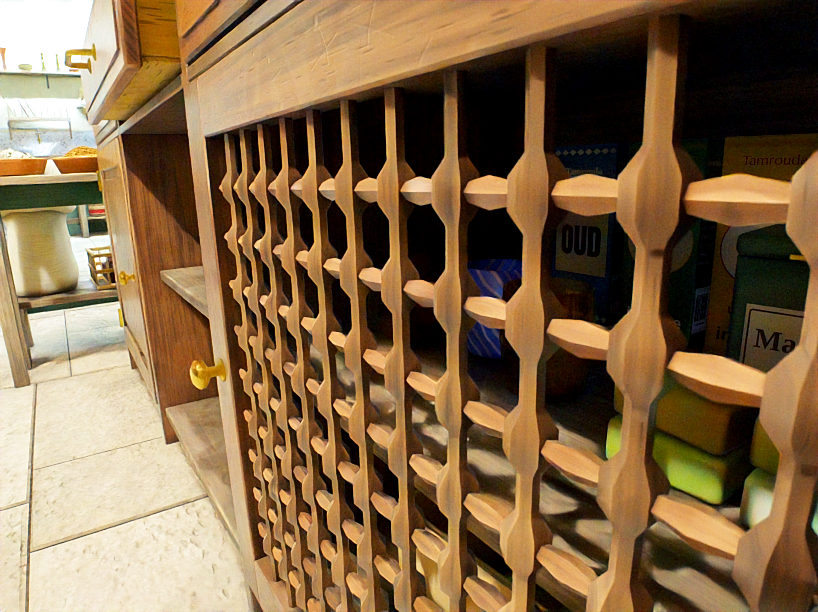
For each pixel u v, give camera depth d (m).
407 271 0.258
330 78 0.268
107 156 1.273
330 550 0.409
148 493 1.018
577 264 0.653
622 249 0.621
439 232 0.735
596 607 0.177
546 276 0.187
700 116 0.587
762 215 0.122
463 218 0.215
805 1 0.300
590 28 0.145
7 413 1.387
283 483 0.498
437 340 0.603
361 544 0.341
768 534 0.129
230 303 0.536
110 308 2.543
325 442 0.389
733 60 0.477
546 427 0.197
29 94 5.861
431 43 0.198
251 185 0.421
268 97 0.341
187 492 1.020
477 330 0.586
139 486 1.042
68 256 1.839
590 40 0.159
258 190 0.394
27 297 1.782
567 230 0.658
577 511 0.294
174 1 0.537
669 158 0.137
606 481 0.166
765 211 0.121
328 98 0.275
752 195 0.121
